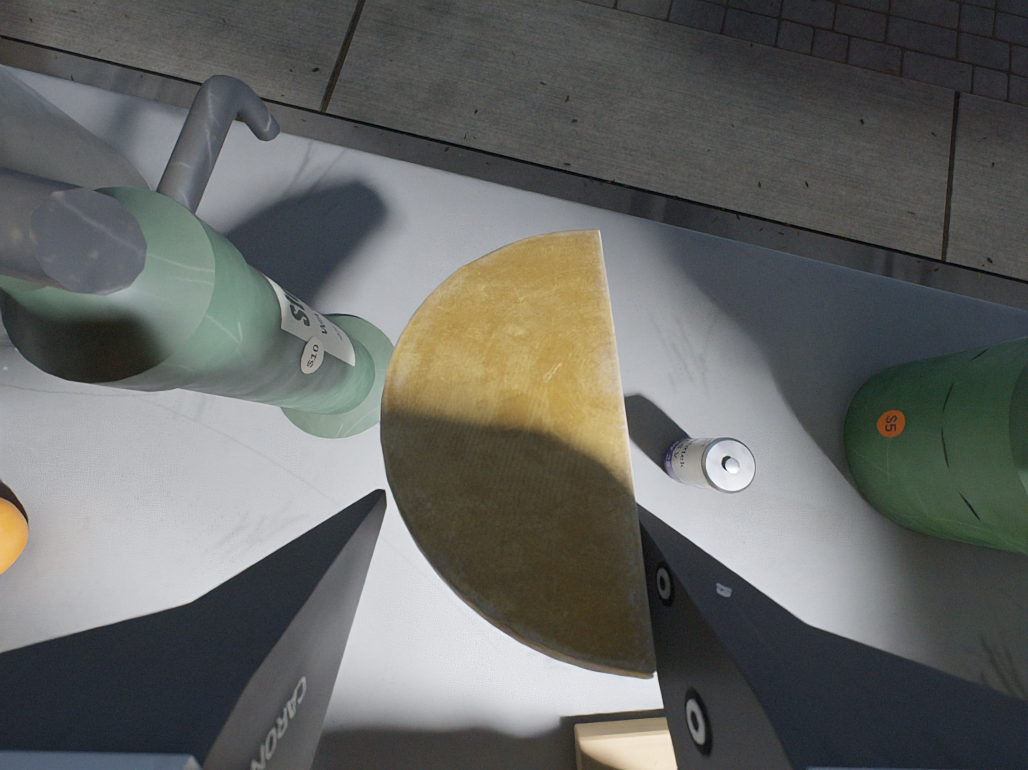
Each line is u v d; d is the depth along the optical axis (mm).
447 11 1207
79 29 1161
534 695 263
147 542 270
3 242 71
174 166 131
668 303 306
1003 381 205
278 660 53
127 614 263
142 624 54
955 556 284
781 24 1236
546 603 79
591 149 1152
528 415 101
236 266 134
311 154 316
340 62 1177
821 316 308
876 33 1243
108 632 52
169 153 313
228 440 282
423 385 107
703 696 61
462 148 1145
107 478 275
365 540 86
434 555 85
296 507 276
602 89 1183
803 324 307
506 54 1191
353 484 280
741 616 63
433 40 1191
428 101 1160
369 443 284
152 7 1179
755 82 1202
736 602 66
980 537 229
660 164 1151
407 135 1146
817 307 310
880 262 1126
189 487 276
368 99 1155
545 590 81
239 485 277
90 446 278
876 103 1203
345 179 314
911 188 1164
